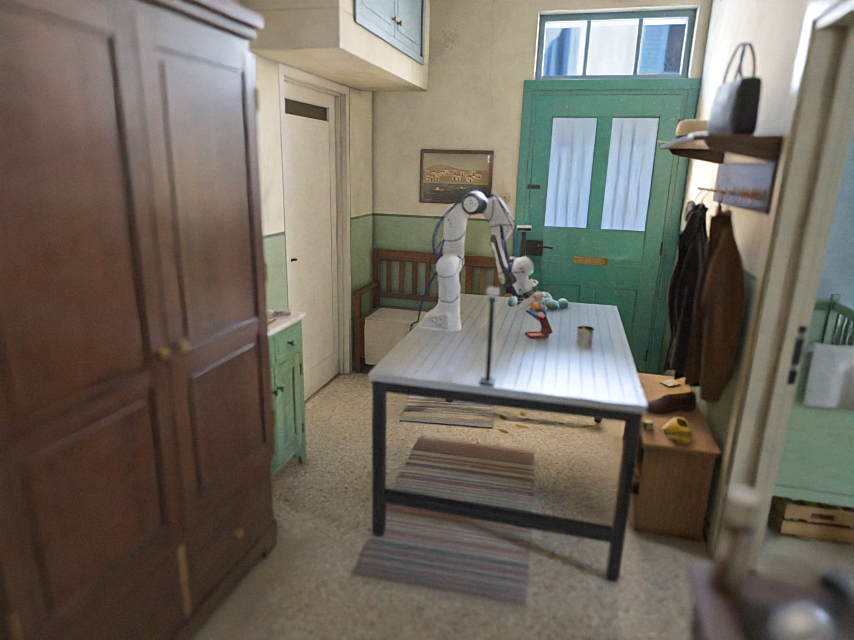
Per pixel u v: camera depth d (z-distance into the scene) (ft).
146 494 5.207
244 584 7.152
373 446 7.745
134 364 4.930
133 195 4.698
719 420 8.199
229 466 6.519
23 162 3.765
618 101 12.697
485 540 8.093
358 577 7.329
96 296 4.447
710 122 7.398
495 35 13.014
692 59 12.119
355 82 11.903
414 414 12.071
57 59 3.932
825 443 7.567
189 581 6.056
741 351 7.485
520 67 13.047
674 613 6.875
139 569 5.197
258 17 6.058
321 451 10.491
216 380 6.089
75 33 4.067
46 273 4.006
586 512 8.849
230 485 6.529
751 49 6.787
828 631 3.133
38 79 3.811
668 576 7.500
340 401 12.707
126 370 4.846
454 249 9.232
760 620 3.392
